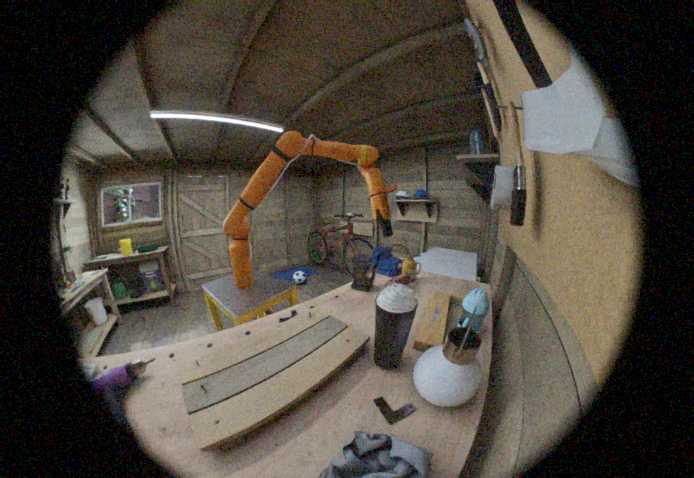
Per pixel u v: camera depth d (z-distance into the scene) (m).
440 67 0.585
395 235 2.473
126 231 1.097
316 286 2.612
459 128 1.279
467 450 0.075
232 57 0.451
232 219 0.556
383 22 0.351
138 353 0.149
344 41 0.491
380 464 0.088
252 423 0.125
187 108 0.717
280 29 0.362
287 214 3.204
